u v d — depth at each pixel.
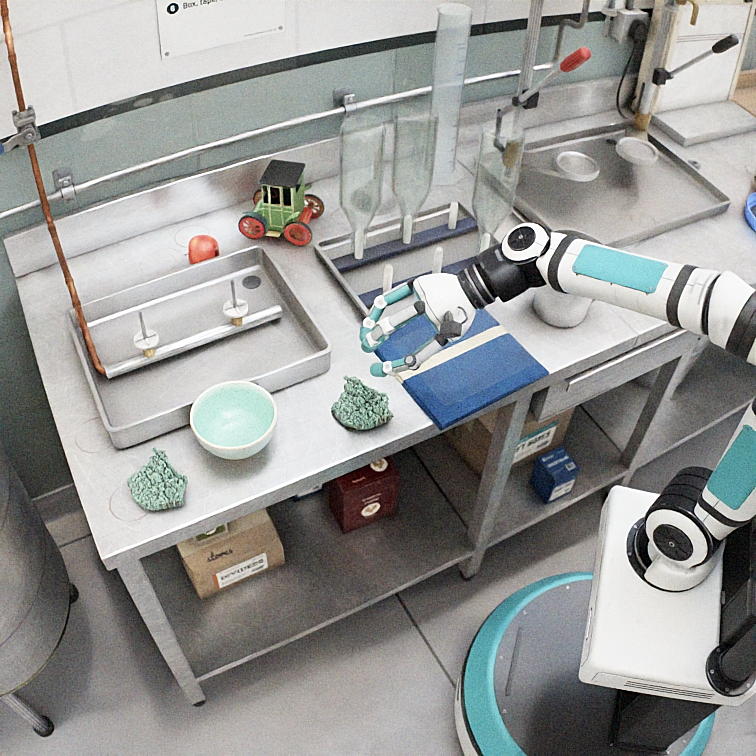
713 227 1.641
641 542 1.165
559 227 1.588
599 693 1.541
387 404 1.239
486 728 1.519
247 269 1.456
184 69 1.359
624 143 1.710
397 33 1.533
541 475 1.922
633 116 1.955
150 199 1.484
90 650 1.811
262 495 1.147
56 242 1.302
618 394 2.204
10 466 1.336
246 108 1.492
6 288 1.486
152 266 1.468
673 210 1.661
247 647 1.671
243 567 1.728
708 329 0.845
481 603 1.959
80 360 1.303
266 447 1.201
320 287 1.443
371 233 1.544
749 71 2.145
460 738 1.646
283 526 1.883
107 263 1.471
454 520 1.913
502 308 1.426
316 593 1.769
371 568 1.818
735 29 1.825
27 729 1.647
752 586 0.995
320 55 1.485
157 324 1.357
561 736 1.477
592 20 1.750
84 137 1.351
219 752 1.667
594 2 1.709
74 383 1.268
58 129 1.309
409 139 1.710
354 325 1.381
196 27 1.304
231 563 1.689
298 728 1.721
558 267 0.974
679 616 1.081
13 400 1.698
